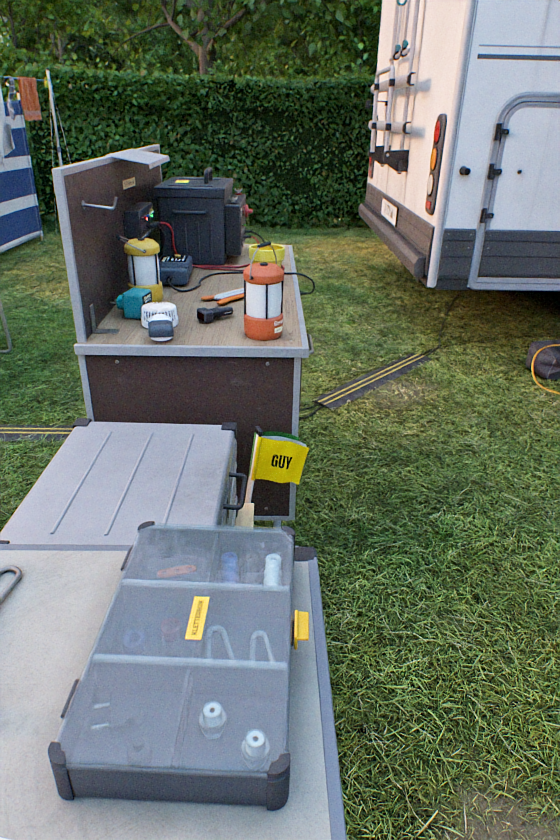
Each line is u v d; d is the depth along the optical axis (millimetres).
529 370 3074
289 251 2078
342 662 1399
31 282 4443
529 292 4472
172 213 1752
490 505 1979
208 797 417
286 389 1265
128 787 415
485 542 1796
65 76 5923
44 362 3003
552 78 2595
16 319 3626
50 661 531
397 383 2885
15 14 9352
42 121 6095
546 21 2496
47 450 2223
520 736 1240
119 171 1478
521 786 1145
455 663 1394
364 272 4965
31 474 2090
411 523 1870
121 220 1503
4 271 4709
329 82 6124
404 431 2444
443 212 2846
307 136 6211
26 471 2114
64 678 516
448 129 2725
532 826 1080
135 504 861
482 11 2476
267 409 1287
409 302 4154
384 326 3603
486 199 2822
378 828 1073
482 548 1784
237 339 1250
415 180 3332
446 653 1415
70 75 5914
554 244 2906
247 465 1354
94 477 923
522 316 3929
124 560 593
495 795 1130
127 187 1561
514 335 3557
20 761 449
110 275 1404
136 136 6119
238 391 1266
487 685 1350
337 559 1716
